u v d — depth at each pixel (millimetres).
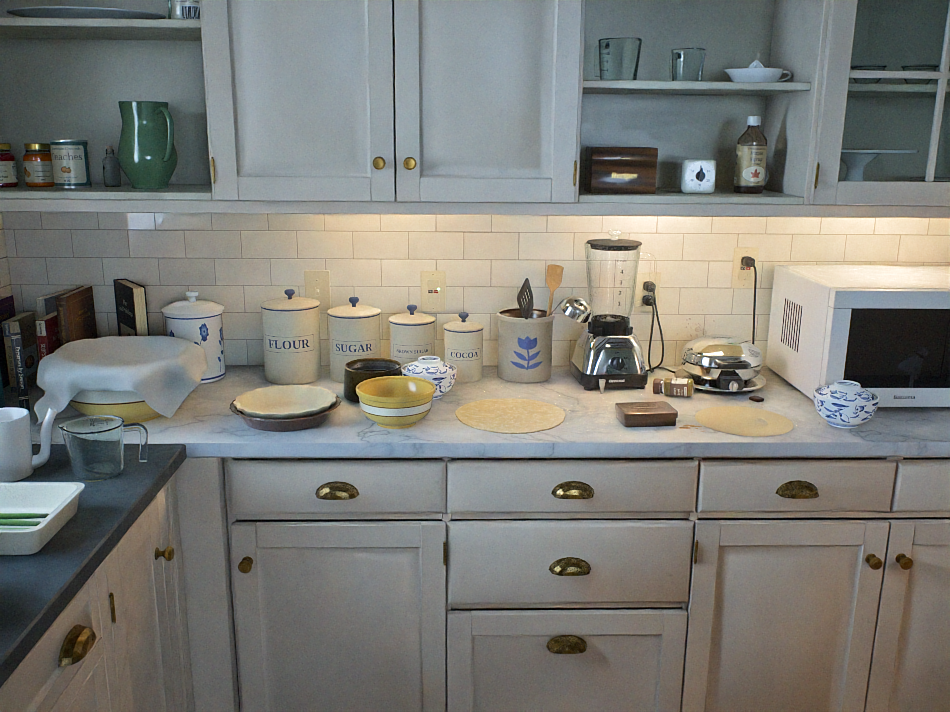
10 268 2392
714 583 2007
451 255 2417
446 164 2025
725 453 1904
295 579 1976
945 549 2010
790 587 2016
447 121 1999
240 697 2071
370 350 2299
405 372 2151
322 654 2025
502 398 2183
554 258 2428
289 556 1966
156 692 1783
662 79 2317
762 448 1904
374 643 2022
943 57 1999
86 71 2272
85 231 2373
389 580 1983
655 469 1934
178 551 1898
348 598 1991
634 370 2266
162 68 2275
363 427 1970
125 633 1588
